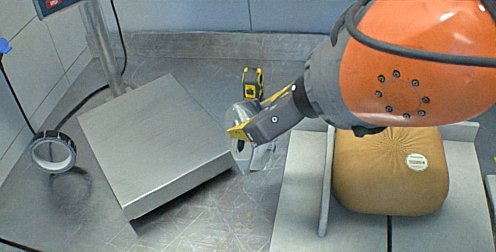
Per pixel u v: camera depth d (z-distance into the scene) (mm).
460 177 651
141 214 713
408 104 307
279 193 743
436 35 260
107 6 1065
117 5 1056
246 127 464
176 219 723
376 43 242
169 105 853
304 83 408
